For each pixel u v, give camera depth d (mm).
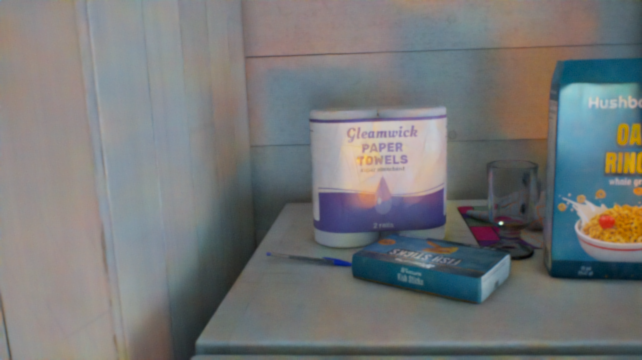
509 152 1243
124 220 631
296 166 1283
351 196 904
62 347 612
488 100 1224
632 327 614
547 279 761
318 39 1224
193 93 882
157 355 717
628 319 633
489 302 694
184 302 821
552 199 753
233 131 1127
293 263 861
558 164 734
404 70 1225
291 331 635
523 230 981
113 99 610
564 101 718
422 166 899
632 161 715
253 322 661
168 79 775
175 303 785
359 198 906
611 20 1175
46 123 564
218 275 1000
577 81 711
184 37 844
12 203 583
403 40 1212
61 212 581
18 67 555
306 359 579
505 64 1207
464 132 1241
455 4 1191
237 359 584
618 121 709
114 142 610
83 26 551
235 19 1160
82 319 603
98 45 578
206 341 619
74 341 609
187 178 846
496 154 1246
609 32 1180
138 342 661
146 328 684
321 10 1212
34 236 589
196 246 882
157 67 736
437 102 1233
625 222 731
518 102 1221
